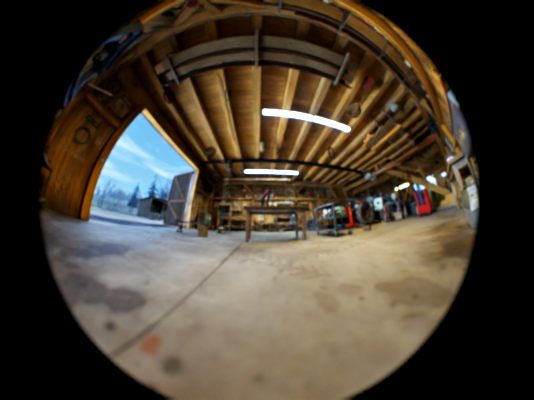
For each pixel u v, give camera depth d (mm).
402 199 3004
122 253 319
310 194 6667
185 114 2205
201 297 286
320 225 4183
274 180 6019
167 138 2386
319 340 90
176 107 1787
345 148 3448
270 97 2018
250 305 283
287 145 3931
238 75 1403
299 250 1183
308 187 6976
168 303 183
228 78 1449
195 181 4512
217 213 6353
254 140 3725
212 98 1921
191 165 4188
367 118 1790
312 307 235
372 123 1769
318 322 156
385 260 334
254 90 1694
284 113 2252
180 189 4500
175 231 2356
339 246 1048
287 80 1482
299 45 510
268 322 193
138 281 201
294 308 250
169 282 312
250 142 3832
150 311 106
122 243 451
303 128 2827
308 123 2542
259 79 1420
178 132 2821
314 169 5222
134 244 571
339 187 6923
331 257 742
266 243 1847
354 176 5643
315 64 790
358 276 329
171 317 130
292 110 2370
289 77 1331
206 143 3683
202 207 5347
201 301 261
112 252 246
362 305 143
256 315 228
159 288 238
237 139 3457
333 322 135
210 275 506
